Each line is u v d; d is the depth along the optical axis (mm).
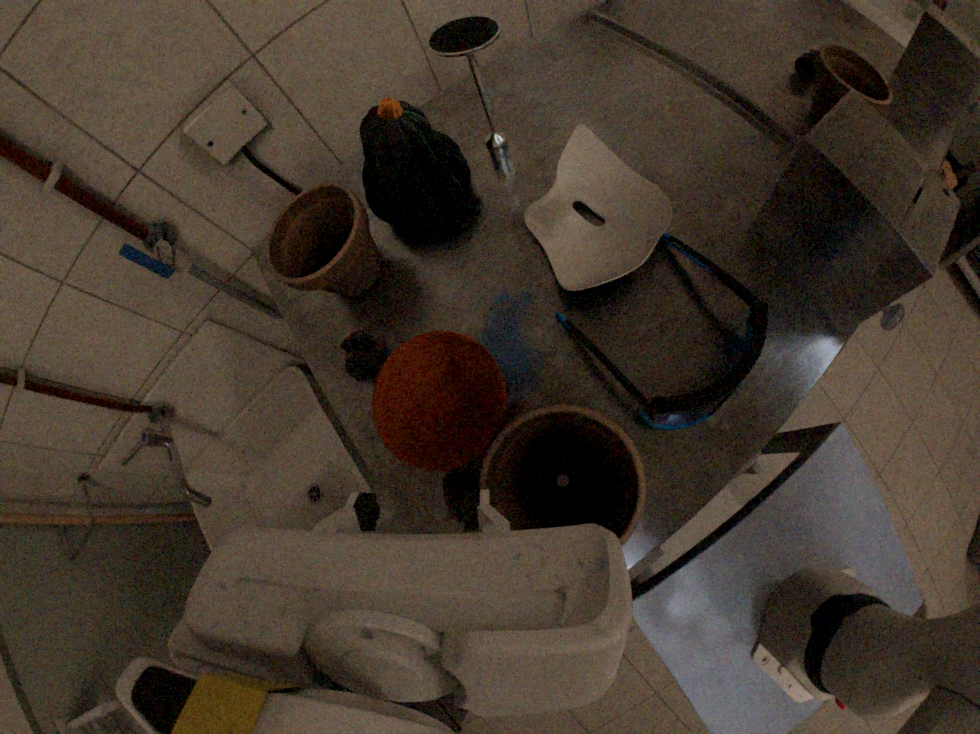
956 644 97
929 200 174
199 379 692
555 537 167
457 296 415
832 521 380
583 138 385
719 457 319
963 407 911
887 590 320
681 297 360
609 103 432
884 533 347
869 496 369
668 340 354
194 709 67
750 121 416
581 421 280
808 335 318
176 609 809
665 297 364
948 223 165
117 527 808
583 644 106
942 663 100
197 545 1053
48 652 379
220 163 410
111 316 462
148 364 583
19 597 395
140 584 758
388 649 119
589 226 394
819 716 808
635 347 361
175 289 526
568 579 143
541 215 408
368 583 149
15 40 123
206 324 612
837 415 1127
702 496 315
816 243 274
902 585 312
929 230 171
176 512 1006
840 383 1147
